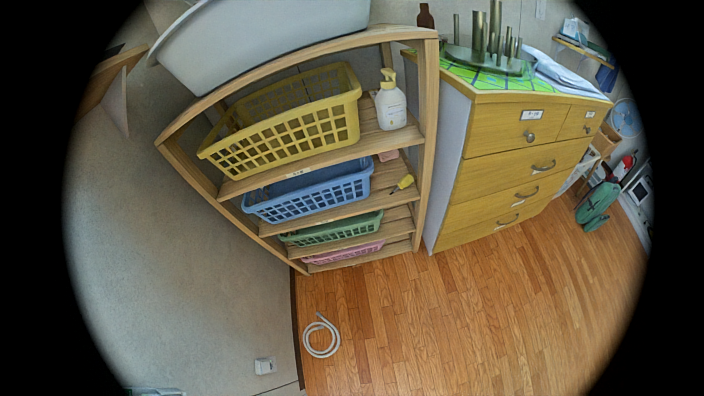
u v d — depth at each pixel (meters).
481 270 0.840
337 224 0.845
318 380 0.680
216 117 0.564
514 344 0.572
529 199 0.645
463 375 0.570
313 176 0.725
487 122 0.318
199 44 0.182
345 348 0.767
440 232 0.703
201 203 0.489
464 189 0.494
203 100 0.260
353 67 0.544
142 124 0.262
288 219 0.626
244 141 0.554
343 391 0.635
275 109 0.613
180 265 0.353
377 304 0.869
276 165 0.449
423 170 0.493
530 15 0.307
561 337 0.472
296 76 0.506
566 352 0.408
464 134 0.362
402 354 0.704
